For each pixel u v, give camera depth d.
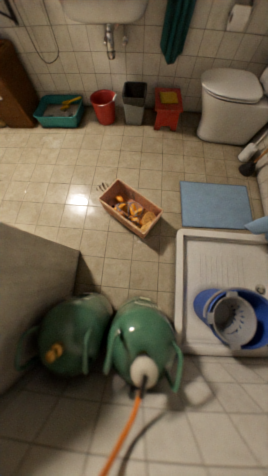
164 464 0.299
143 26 0.929
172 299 0.958
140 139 1.362
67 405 0.426
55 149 1.334
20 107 1.217
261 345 0.626
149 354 0.482
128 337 0.509
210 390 0.536
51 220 1.124
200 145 1.343
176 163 1.278
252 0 0.765
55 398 0.444
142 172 1.249
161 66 1.141
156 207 0.985
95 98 1.301
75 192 1.195
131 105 1.219
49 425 0.359
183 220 1.113
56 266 0.736
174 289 0.964
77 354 0.490
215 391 0.531
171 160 1.288
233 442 0.351
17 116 1.295
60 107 1.441
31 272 0.549
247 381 0.590
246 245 1.026
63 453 0.302
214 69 0.989
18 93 1.160
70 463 0.285
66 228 1.104
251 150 1.165
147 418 0.410
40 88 1.358
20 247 0.486
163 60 1.101
